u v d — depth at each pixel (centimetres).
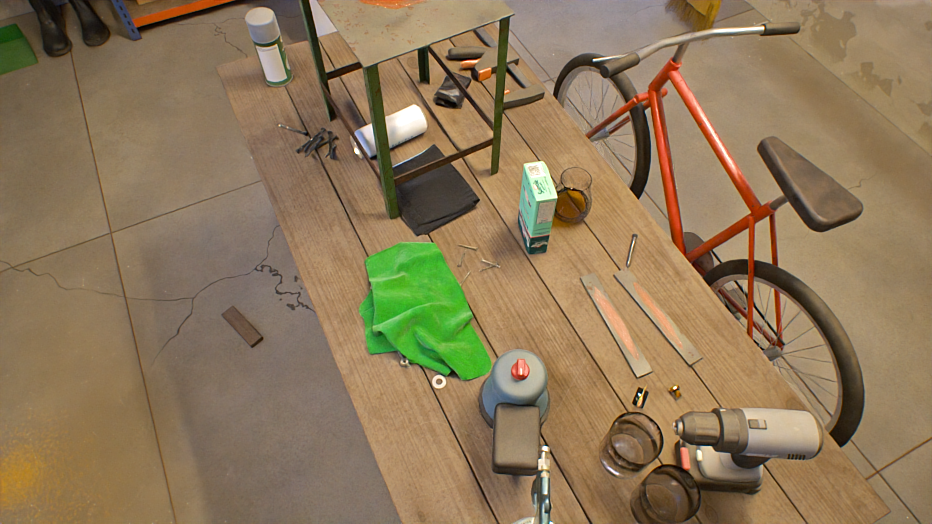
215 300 203.5
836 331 139.6
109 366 190.8
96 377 188.8
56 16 272.7
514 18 283.9
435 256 121.6
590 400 107.1
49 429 180.1
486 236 125.8
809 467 101.1
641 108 181.6
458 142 139.8
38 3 262.7
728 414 83.7
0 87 258.2
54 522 166.4
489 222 127.7
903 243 216.7
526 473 93.8
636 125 182.7
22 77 261.6
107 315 200.4
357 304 117.2
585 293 118.6
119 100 254.2
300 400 185.1
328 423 181.4
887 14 233.9
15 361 191.6
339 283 119.7
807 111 251.9
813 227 130.6
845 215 130.4
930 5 219.0
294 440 178.6
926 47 225.5
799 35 272.2
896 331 198.1
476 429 104.3
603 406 106.6
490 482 99.7
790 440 81.6
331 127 142.3
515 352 97.4
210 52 270.5
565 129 142.1
